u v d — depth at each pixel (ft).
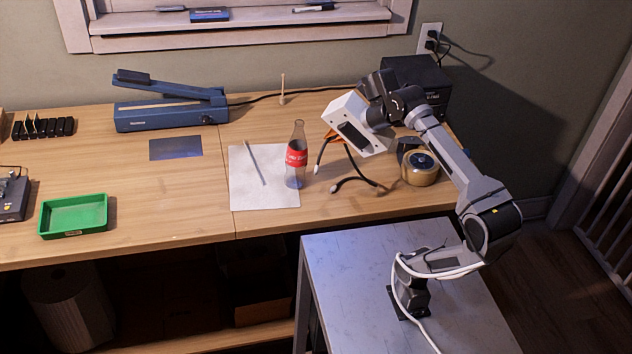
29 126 4.899
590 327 7.203
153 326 6.036
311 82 5.851
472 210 2.756
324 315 3.782
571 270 7.930
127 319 6.086
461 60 6.139
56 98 5.246
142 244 4.055
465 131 6.972
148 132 5.057
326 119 3.671
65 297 5.150
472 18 5.773
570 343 6.998
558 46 6.342
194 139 5.022
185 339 5.973
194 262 6.780
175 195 4.458
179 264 6.741
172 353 5.836
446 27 5.774
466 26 5.827
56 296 5.151
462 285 4.057
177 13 5.016
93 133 4.993
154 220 4.236
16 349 6.426
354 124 3.557
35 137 4.861
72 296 5.164
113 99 5.408
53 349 5.774
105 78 5.226
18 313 6.792
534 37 6.160
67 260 3.979
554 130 7.387
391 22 5.506
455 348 3.653
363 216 4.460
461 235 5.185
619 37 6.476
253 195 4.508
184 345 5.917
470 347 3.666
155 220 4.237
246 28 5.183
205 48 5.263
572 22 6.140
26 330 5.949
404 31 5.620
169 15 4.976
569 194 7.990
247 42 5.271
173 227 4.195
